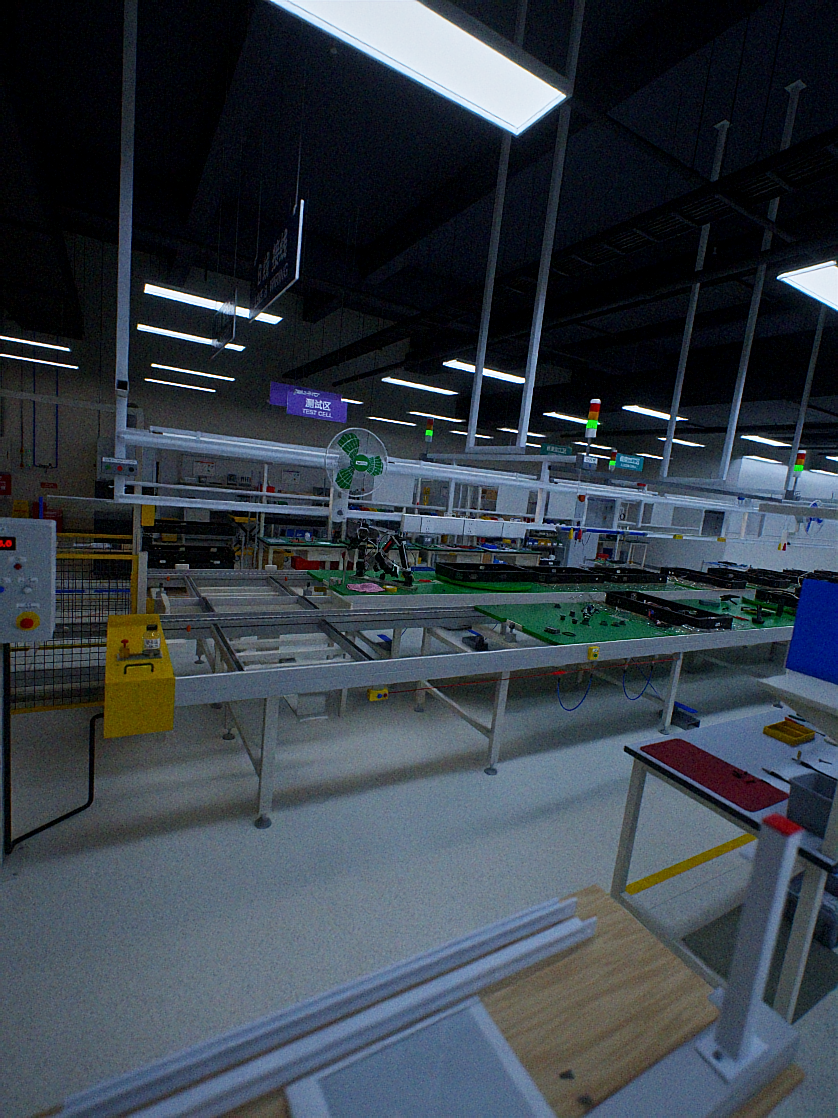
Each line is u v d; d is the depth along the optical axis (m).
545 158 5.094
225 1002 1.684
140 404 10.351
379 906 2.126
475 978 1.014
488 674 4.928
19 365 9.345
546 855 2.534
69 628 3.986
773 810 1.699
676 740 2.129
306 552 6.542
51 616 1.997
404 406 13.116
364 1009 0.965
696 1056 0.886
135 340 10.123
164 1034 1.572
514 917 1.161
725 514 4.607
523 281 4.917
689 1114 0.800
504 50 1.726
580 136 4.732
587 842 2.663
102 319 9.812
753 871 0.860
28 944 1.806
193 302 4.937
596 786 3.195
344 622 3.509
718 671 5.803
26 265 5.862
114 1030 1.568
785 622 4.783
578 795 3.077
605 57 4.428
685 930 2.172
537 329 3.646
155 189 7.233
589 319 7.875
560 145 3.474
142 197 7.178
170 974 1.755
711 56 3.564
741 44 3.636
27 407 9.504
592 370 14.862
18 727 3.156
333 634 3.173
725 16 3.550
